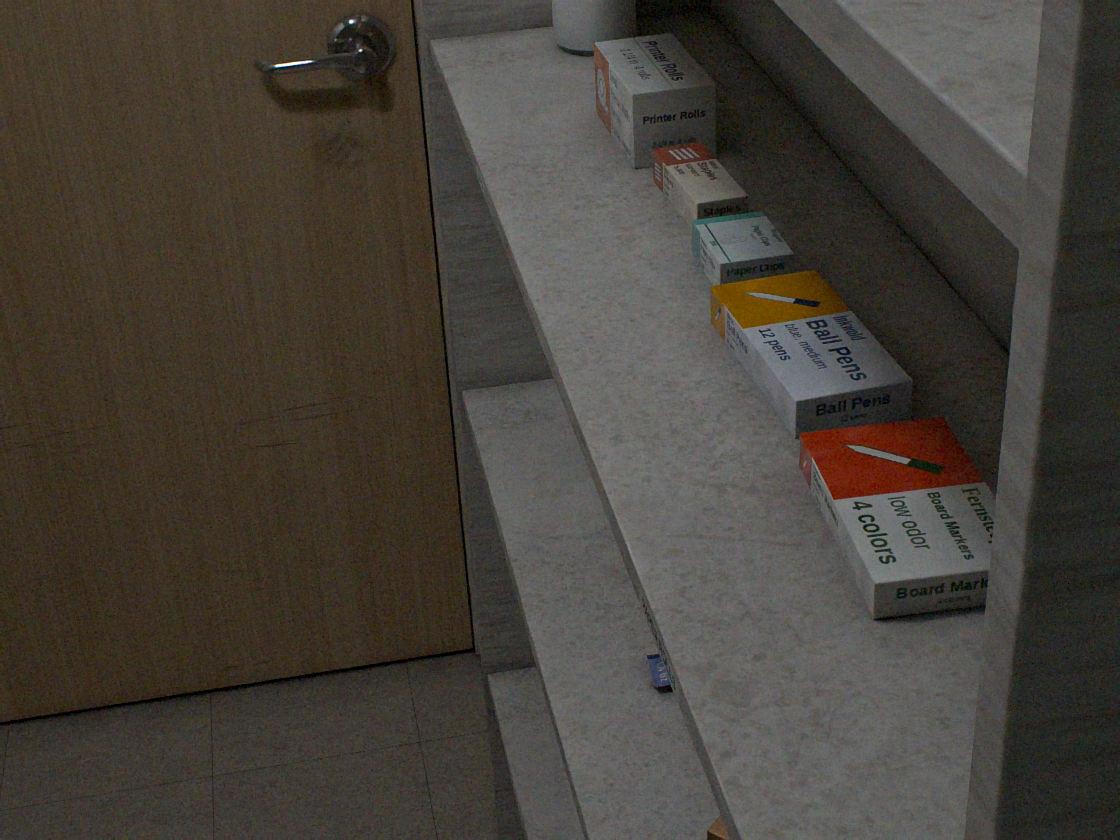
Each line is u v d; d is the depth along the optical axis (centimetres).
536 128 139.7
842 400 96.5
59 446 242.3
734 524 90.3
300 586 261.6
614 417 100.3
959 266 110.8
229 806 247.3
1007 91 38.4
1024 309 34.6
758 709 77.8
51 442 241.8
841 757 74.8
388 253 236.9
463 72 152.0
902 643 81.3
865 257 116.5
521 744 188.1
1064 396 34.4
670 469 95.2
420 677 269.9
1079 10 30.5
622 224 123.0
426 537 261.3
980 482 88.6
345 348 242.9
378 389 247.2
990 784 40.2
